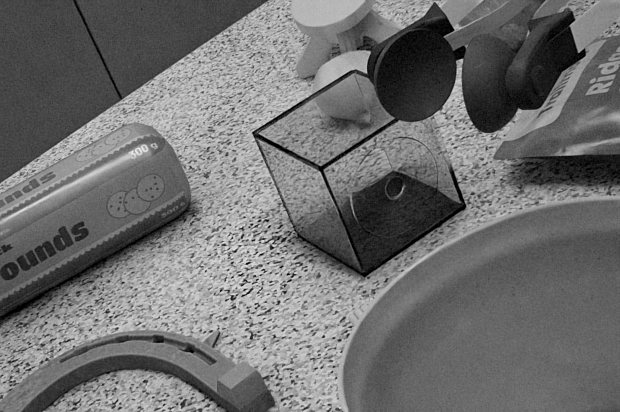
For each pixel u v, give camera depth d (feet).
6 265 2.920
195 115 3.491
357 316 2.487
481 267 1.984
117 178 2.962
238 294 2.752
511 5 2.028
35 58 8.338
